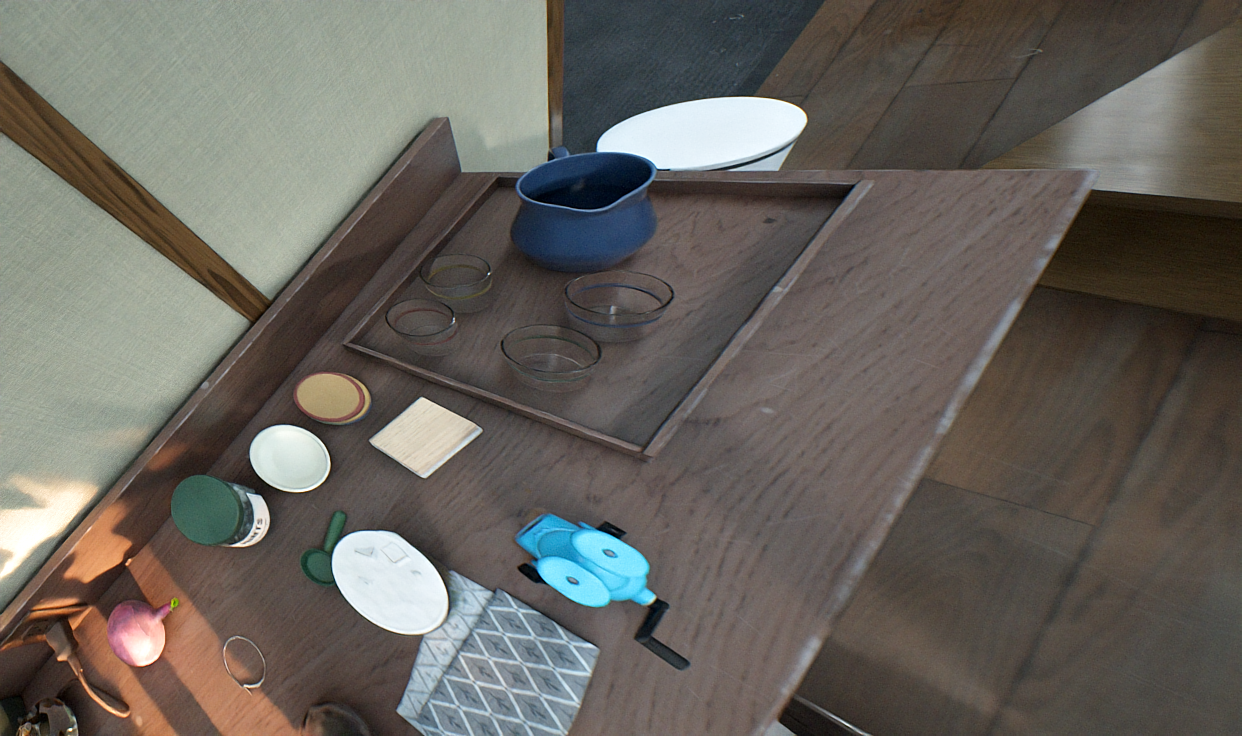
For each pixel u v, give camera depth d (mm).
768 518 332
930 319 347
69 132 353
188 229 464
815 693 645
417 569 343
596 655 335
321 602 457
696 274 444
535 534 355
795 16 1266
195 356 562
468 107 700
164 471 565
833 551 308
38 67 327
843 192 412
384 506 478
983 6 1036
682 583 336
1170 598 555
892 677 621
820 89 1120
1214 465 588
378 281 661
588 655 336
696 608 326
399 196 623
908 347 344
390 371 566
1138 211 663
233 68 423
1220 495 575
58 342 434
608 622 344
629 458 394
